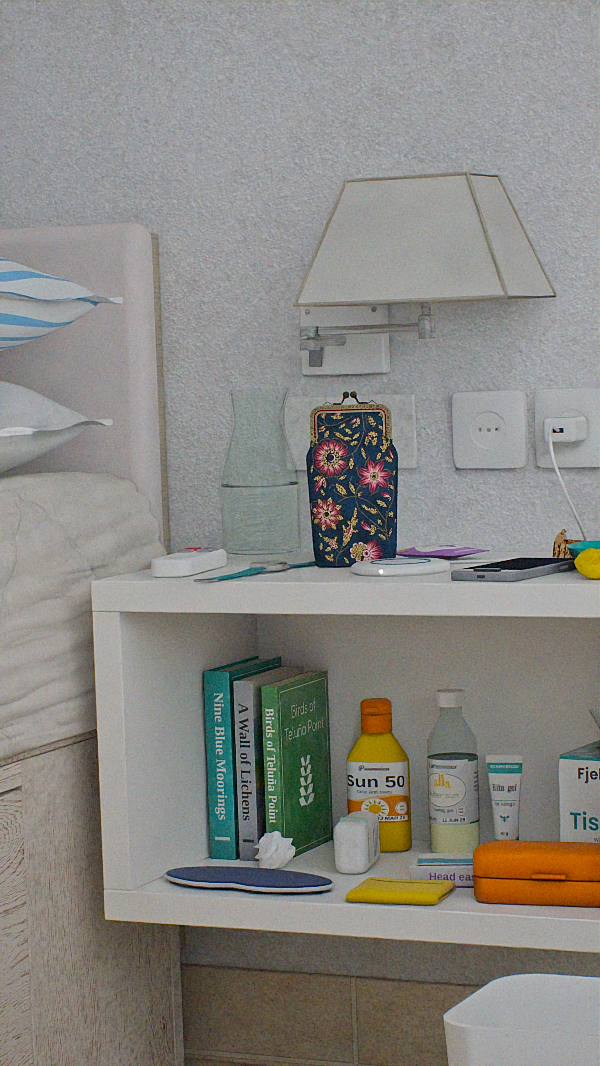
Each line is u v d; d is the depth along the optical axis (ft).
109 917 8.905
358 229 8.954
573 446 9.231
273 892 8.705
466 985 9.571
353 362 9.508
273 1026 9.893
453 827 9.227
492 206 8.916
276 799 9.239
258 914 8.670
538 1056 7.192
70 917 9.037
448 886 8.580
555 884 8.380
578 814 8.829
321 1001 9.801
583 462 9.214
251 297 9.727
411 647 9.520
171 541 9.948
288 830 9.293
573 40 9.137
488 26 9.261
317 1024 9.816
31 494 9.010
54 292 9.199
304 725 9.419
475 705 9.435
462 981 9.601
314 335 9.234
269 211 9.669
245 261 9.725
